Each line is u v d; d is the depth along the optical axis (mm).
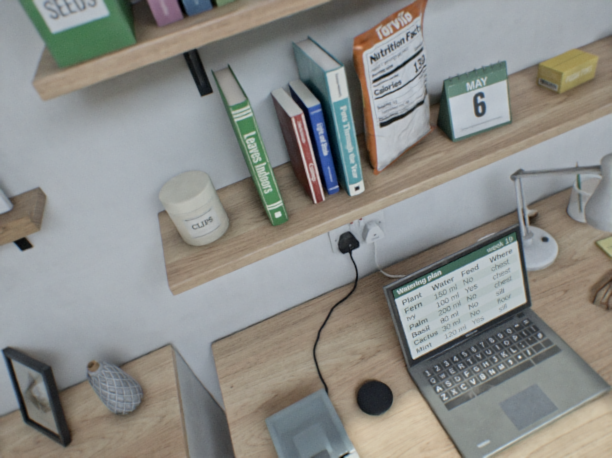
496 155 814
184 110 797
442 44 895
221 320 1149
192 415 1046
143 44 512
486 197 1218
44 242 855
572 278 1071
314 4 549
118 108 757
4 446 1001
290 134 753
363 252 1180
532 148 1165
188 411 1028
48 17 476
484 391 907
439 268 900
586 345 948
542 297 1051
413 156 850
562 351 933
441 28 874
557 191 1311
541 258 1108
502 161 1156
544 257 1109
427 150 855
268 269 1099
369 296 1160
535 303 1044
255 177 719
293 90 761
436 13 852
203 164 872
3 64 665
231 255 759
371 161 834
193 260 771
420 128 853
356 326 1102
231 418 999
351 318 1123
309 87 768
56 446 974
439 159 827
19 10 634
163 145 822
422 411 921
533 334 973
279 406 995
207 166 878
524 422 850
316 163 818
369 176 835
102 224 874
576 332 973
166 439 931
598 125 1200
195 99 792
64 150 768
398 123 795
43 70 519
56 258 884
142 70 735
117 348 1083
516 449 835
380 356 1030
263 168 710
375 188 806
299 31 784
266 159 705
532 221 1225
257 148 685
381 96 753
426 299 916
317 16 779
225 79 715
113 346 1074
